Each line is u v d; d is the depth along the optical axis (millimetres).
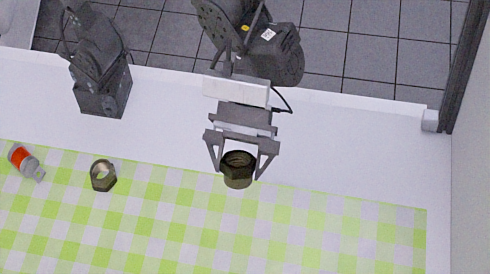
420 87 2303
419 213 1168
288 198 1204
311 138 1270
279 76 867
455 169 1165
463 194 1065
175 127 1310
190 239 1178
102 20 1193
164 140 1296
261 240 1165
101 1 2654
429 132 1255
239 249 1159
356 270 1121
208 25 887
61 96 1376
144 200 1228
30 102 1374
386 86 2316
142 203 1225
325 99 1319
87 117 1341
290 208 1193
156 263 1159
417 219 1162
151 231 1192
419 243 1138
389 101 1304
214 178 1240
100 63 1197
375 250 1138
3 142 1325
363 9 2515
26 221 1225
